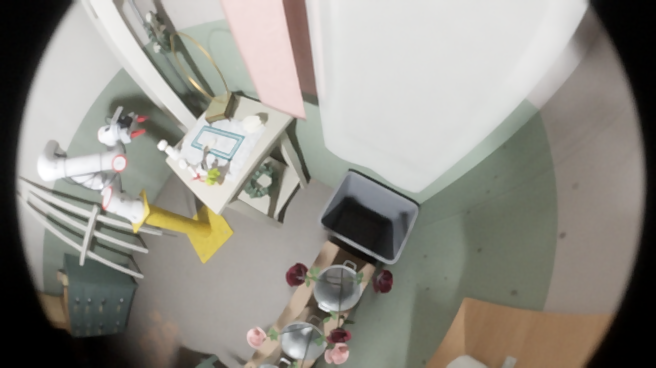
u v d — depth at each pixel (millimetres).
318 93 448
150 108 932
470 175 414
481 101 261
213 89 873
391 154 599
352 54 344
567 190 95
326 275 837
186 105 1260
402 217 868
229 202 599
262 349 671
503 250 187
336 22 285
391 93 388
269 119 649
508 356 62
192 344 816
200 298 997
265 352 664
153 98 803
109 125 357
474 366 76
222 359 795
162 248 1140
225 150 599
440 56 243
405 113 417
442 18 180
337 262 867
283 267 1113
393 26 241
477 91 251
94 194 618
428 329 243
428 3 169
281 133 707
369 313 580
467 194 391
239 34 248
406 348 254
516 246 163
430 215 588
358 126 567
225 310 976
